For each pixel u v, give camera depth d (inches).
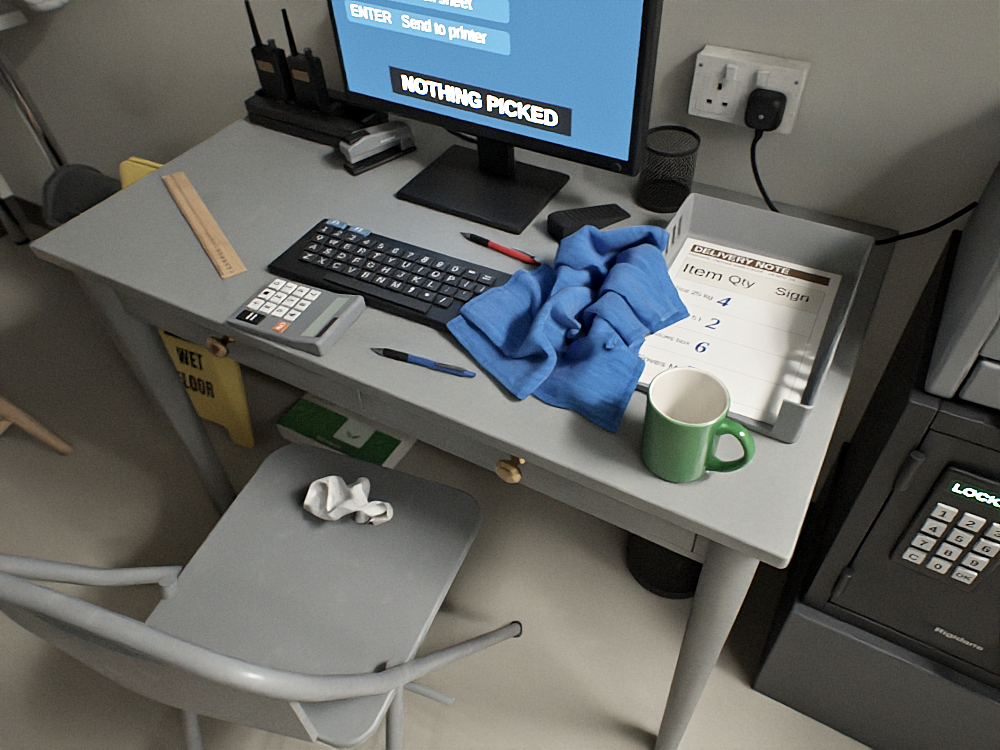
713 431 27.73
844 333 35.94
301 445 46.35
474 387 34.00
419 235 42.47
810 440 31.42
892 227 41.85
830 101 39.12
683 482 29.86
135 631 24.17
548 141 40.90
